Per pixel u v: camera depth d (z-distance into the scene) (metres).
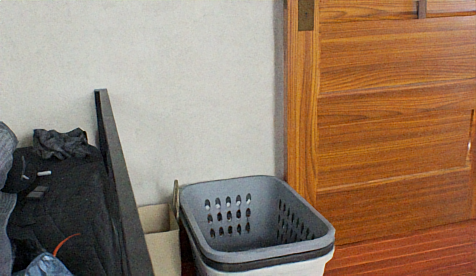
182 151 1.726
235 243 1.799
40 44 1.511
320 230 1.438
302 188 1.764
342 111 1.733
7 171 1.080
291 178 1.740
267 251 1.273
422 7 1.685
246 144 1.785
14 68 1.508
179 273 1.551
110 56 1.576
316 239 1.323
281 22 1.701
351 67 1.713
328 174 1.798
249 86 1.731
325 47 1.663
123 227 0.634
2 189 1.096
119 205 0.700
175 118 1.688
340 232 1.867
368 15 1.668
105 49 1.567
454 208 2.012
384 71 1.758
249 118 1.762
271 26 1.695
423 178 1.922
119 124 1.641
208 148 1.749
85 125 1.611
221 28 1.650
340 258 1.808
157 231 1.716
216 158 1.768
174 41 1.619
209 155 1.757
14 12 1.468
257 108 1.760
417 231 1.990
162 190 1.743
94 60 1.566
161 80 1.641
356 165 1.825
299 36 1.611
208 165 1.766
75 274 0.808
